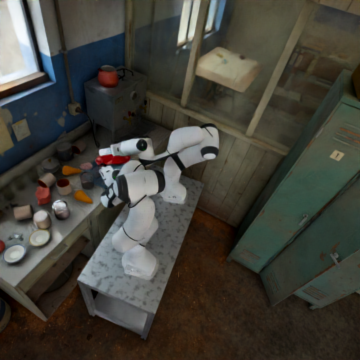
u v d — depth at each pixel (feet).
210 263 7.714
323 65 12.577
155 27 7.332
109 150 4.584
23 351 5.503
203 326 6.481
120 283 4.506
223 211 8.534
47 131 5.443
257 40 13.303
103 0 5.182
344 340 6.875
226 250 8.125
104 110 5.815
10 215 4.633
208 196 8.424
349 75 4.335
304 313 7.184
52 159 5.433
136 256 4.325
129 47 6.420
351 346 6.801
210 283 7.287
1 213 4.557
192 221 8.661
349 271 5.653
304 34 12.196
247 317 6.828
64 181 5.178
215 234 8.468
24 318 5.913
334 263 4.752
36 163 5.485
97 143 6.386
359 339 6.966
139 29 6.698
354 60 11.884
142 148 4.428
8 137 4.642
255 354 6.261
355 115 3.708
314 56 12.064
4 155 4.759
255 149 6.457
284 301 7.318
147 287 4.543
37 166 5.529
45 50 4.635
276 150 6.193
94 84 5.621
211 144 4.391
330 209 4.824
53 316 6.043
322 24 11.647
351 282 5.833
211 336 6.358
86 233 5.704
